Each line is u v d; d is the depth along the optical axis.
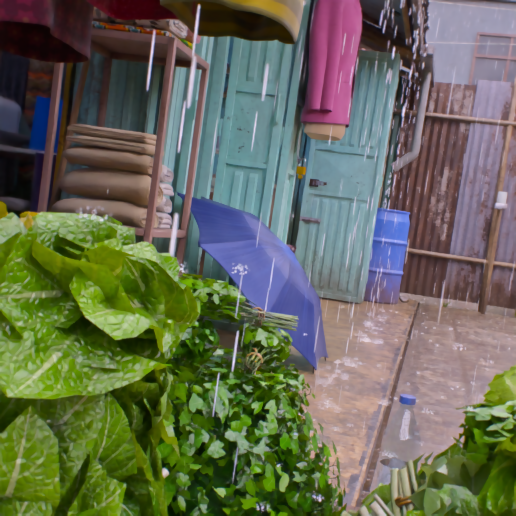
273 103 4.260
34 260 0.580
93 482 0.676
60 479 0.649
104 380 0.581
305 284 3.656
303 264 7.086
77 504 0.648
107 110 3.646
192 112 3.696
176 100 3.597
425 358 4.547
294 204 7.287
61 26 1.677
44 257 0.580
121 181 3.134
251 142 4.281
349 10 4.228
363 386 3.412
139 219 3.105
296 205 7.314
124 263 0.590
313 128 4.238
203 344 1.561
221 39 4.223
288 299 3.487
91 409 0.666
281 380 1.581
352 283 6.999
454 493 1.036
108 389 0.582
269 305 3.370
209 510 1.472
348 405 3.011
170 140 3.587
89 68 3.666
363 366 3.904
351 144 6.974
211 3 1.798
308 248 7.063
